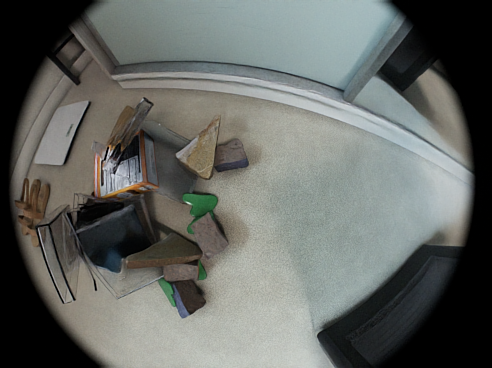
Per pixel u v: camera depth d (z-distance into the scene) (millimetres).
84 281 308
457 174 388
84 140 425
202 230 306
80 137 429
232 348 282
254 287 327
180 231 358
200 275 328
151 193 380
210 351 278
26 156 377
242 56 341
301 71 343
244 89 430
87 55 527
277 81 355
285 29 246
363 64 256
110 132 429
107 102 466
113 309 294
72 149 417
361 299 308
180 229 360
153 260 239
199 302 286
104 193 319
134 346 267
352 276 327
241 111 440
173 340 282
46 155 388
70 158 408
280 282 330
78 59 488
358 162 405
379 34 178
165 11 227
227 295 322
